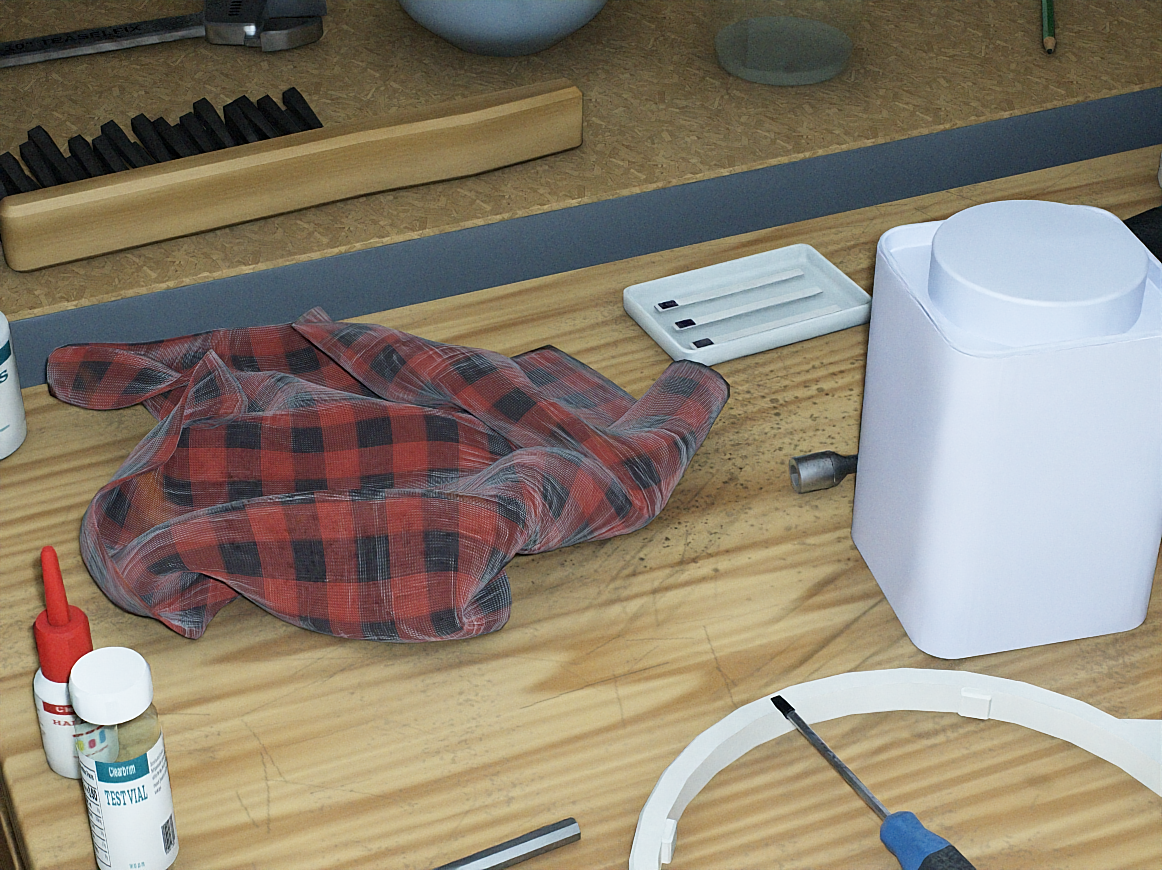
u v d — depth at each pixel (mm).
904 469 854
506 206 1140
